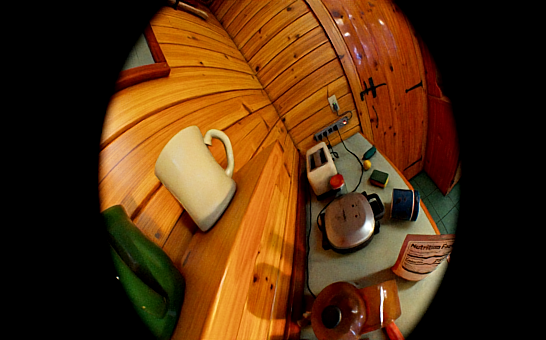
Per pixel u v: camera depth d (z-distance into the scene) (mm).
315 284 356
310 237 531
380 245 283
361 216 330
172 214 134
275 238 365
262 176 120
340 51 524
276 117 823
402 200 239
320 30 485
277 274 313
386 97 573
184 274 77
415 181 762
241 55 642
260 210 100
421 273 85
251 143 424
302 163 966
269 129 625
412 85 397
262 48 626
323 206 609
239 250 67
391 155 803
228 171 141
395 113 602
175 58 167
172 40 144
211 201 107
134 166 82
